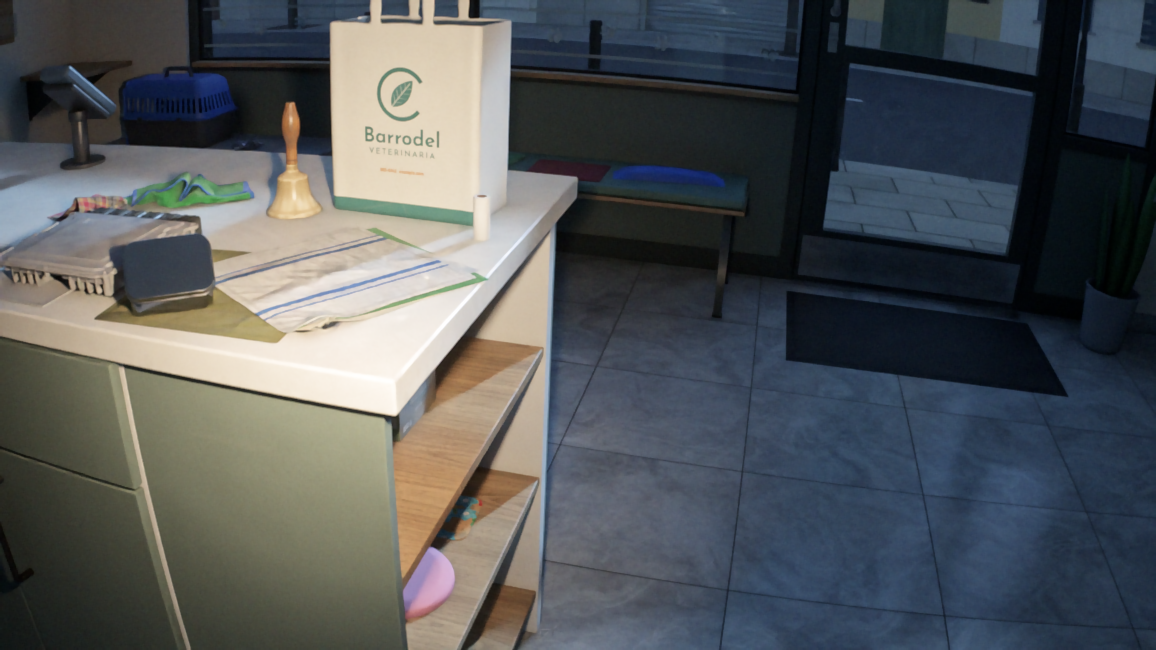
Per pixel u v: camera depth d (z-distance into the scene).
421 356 0.859
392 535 0.892
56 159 1.566
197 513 0.954
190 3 3.835
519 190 1.389
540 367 1.522
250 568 0.967
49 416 0.938
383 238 1.143
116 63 3.874
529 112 3.702
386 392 0.804
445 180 1.201
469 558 1.385
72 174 1.455
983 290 3.524
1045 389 2.832
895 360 3.010
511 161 3.432
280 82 3.903
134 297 0.878
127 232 1.027
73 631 1.110
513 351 1.484
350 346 0.859
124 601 1.038
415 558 0.984
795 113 3.448
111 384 0.888
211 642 1.046
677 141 3.606
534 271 1.457
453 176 1.196
